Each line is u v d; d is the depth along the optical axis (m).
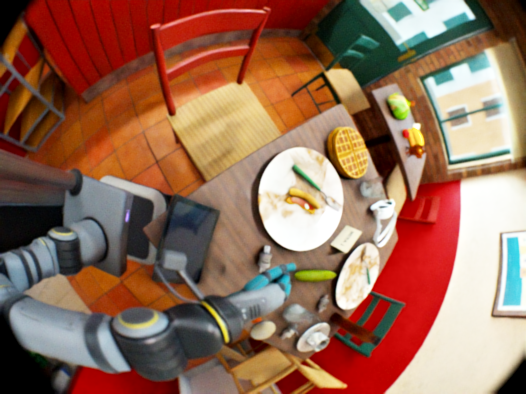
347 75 1.138
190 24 0.258
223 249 0.333
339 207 0.465
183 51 0.985
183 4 0.515
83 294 0.406
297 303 0.396
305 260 0.422
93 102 0.624
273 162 0.385
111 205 0.322
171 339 0.073
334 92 1.065
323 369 0.495
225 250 0.335
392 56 1.024
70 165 0.527
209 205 0.332
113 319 0.055
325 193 0.439
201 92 1.053
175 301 0.804
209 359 0.772
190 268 0.275
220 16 0.293
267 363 0.481
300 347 0.364
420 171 0.984
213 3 0.641
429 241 0.863
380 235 0.603
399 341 0.415
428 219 0.962
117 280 0.629
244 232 0.359
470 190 0.798
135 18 0.375
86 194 0.276
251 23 0.377
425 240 0.902
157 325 0.074
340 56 0.854
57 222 0.173
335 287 0.464
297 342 0.378
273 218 0.377
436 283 0.556
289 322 0.377
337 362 0.506
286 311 0.378
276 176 0.394
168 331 0.075
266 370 0.468
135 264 0.729
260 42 1.345
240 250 0.350
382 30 0.904
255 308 0.158
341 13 1.047
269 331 0.263
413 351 0.295
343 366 0.460
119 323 0.053
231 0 0.685
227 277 0.327
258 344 0.875
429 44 0.642
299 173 0.417
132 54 0.625
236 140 0.670
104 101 0.681
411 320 0.484
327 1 0.986
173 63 0.952
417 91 1.035
